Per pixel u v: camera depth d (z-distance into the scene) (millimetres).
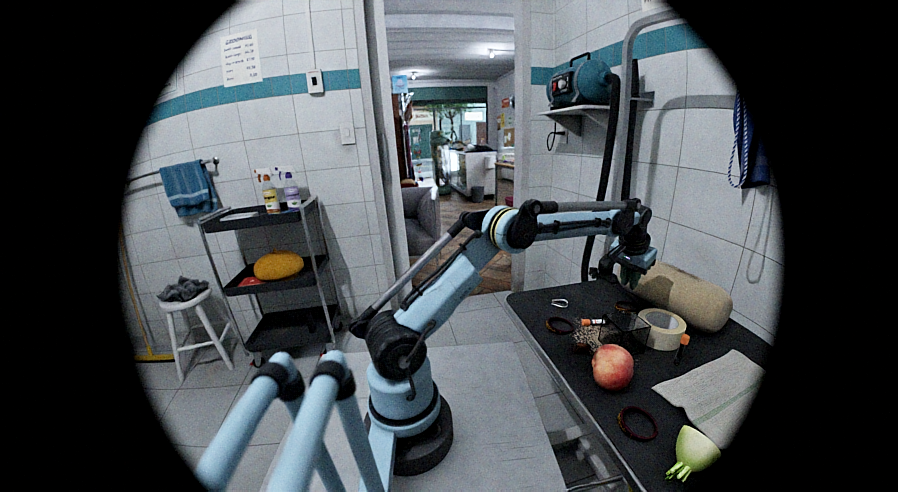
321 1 1271
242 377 1478
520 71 1627
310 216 1649
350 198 1659
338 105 1474
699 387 529
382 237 1788
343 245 1748
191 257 1579
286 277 1437
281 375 195
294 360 1612
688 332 702
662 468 397
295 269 1463
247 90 1350
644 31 951
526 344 1656
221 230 1239
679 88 877
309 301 1831
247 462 1019
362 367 686
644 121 1061
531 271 2082
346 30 1349
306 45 1336
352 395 228
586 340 715
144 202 1403
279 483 109
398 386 410
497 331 1785
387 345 384
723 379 535
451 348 736
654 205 1083
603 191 1167
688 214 938
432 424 469
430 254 469
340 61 1398
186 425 1146
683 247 975
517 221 411
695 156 875
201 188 1392
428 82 8595
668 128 960
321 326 1689
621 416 485
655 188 1066
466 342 1703
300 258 1530
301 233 1672
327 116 1482
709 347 639
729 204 782
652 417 482
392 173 1791
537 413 542
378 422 431
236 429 140
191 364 1561
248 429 146
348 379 220
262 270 1390
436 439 456
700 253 909
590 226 506
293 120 1453
